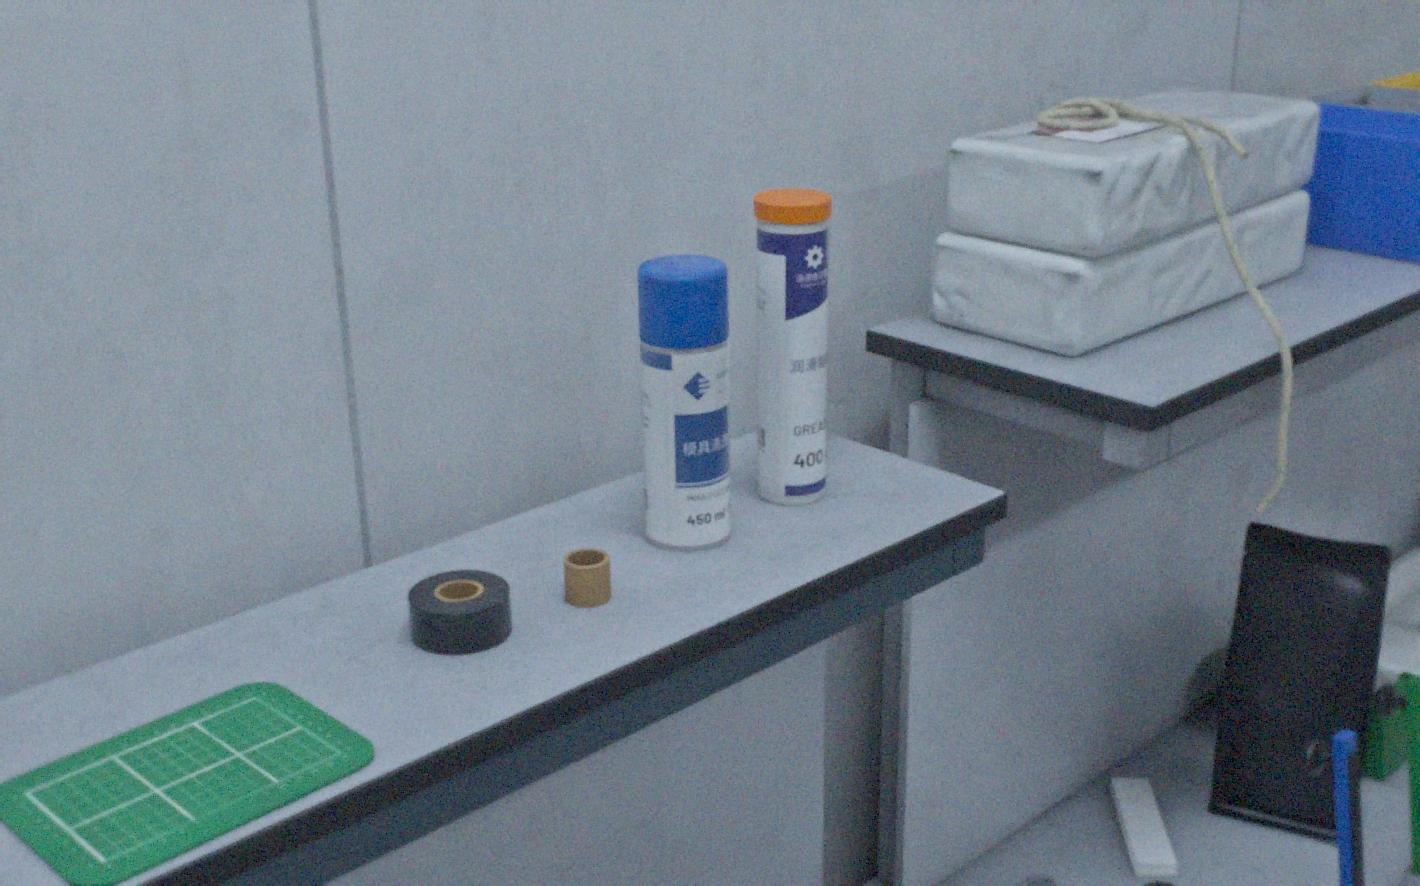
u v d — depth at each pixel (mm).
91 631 1076
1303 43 2002
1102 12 1692
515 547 1185
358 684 999
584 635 1056
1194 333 1450
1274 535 1730
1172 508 1847
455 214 1194
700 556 1166
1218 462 1896
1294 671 1730
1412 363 2217
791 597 1115
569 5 1217
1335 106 1829
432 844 1191
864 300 1543
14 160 965
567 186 1259
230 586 1141
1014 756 1742
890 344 1458
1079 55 1683
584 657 1028
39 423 1016
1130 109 1485
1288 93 2008
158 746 930
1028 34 1615
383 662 1025
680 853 1392
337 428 1170
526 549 1181
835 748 1694
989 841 1751
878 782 1766
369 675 1010
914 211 1561
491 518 1291
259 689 989
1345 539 2210
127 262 1029
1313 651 1719
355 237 1140
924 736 1610
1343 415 2104
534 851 1267
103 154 1001
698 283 1105
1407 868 1716
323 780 894
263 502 1142
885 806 1670
